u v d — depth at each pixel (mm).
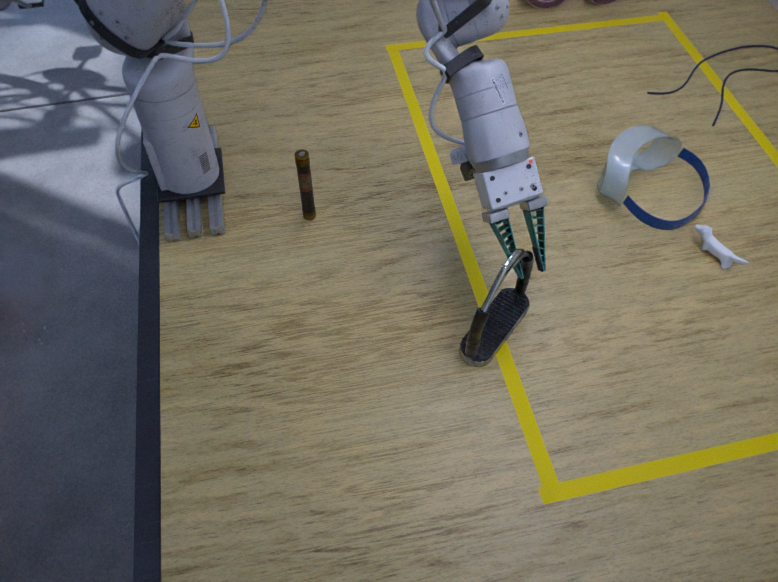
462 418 828
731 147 1126
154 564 728
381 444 808
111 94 2434
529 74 1245
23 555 1472
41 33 2664
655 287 950
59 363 1762
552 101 1198
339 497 769
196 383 857
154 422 828
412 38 1314
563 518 755
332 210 1038
